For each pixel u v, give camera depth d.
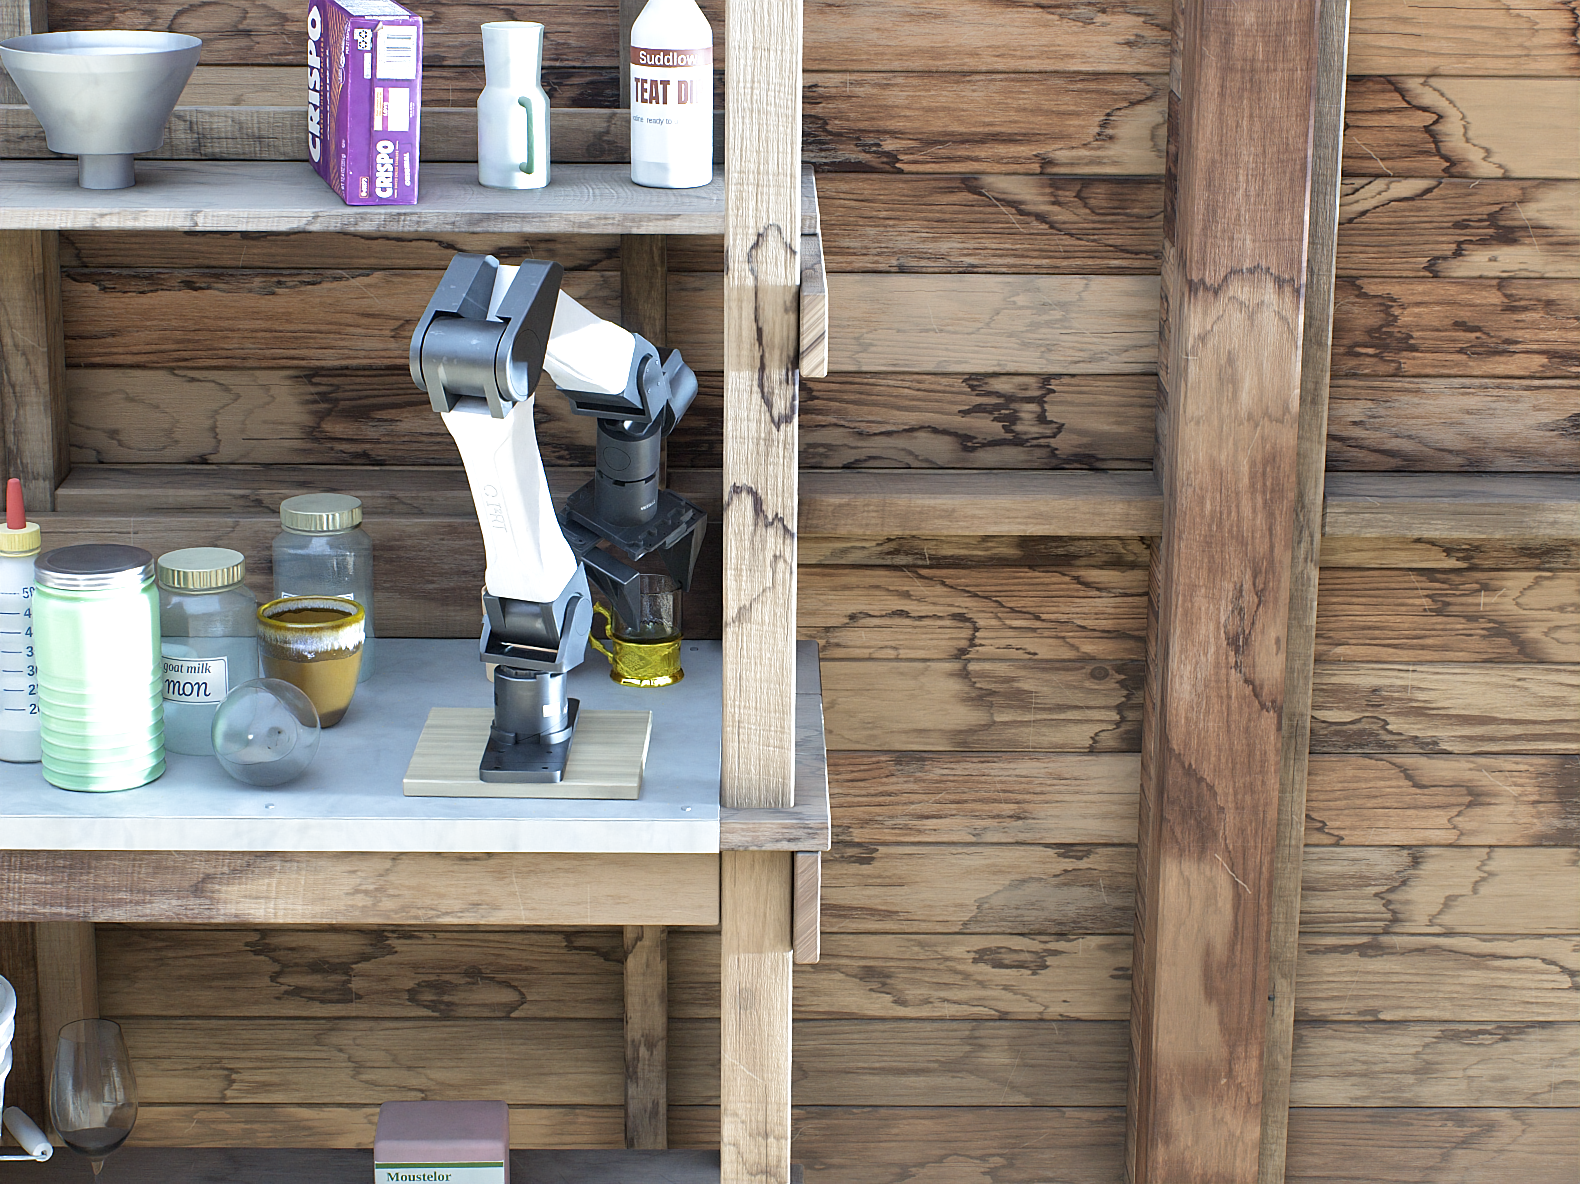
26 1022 3.353
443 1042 3.464
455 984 3.446
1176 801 3.196
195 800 2.775
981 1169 3.511
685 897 2.805
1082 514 3.218
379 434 3.282
